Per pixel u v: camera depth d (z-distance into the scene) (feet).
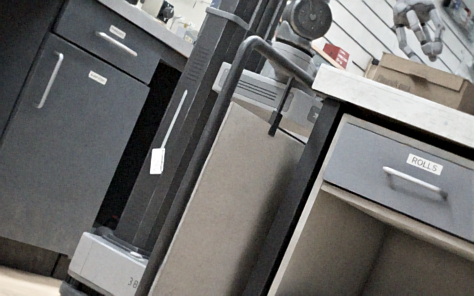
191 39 12.522
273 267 6.940
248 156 6.810
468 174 6.380
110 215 13.438
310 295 7.331
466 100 6.781
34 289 10.082
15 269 10.730
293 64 6.857
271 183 7.158
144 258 8.984
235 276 7.167
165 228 6.330
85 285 8.841
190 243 6.585
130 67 10.835
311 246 7.100
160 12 11.509
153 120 13.468
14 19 10.020
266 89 8.746
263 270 6.946
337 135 6.958
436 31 8.092
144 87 11.127
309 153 6.992
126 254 8.653
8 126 9.724
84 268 8.713
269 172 7.090
